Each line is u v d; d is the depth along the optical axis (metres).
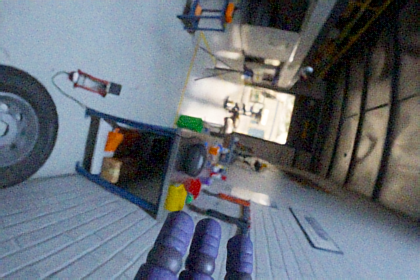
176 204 0.982
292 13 6.722
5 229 0.436
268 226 1.253
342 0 2.971
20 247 0.409
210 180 1.895
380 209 2.693
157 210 0.993
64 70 0.921
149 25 1.555
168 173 0.949
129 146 1.484
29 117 0.696
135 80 1.644
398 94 3.423
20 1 0.521
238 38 5.761
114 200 1.042
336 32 4.550
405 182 2.710
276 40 5.651
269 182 3.192
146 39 1.592
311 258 0.870
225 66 5.020
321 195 3.008
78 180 1.123
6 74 0.506
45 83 0.824
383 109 4.016
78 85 1.027
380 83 4.274
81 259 0.501
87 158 1.305
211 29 2.083
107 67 1.263
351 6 3.418
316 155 9.197
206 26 2.885
